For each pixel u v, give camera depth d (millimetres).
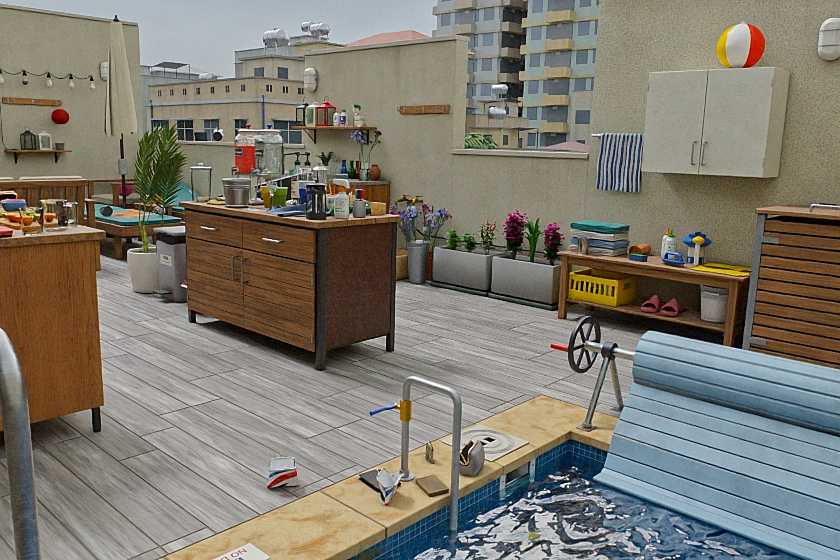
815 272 3457
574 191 5013
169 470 2404
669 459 2534
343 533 2047
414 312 4775
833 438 2278
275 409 2981
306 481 2356
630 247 4541
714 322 4122
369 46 6223
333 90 6649
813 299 3478
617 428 2694
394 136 6171
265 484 2327
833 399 2268
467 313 4787
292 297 3558
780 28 3976
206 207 4001
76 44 8573
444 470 2464
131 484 2298
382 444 2664
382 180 6302
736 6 4123
